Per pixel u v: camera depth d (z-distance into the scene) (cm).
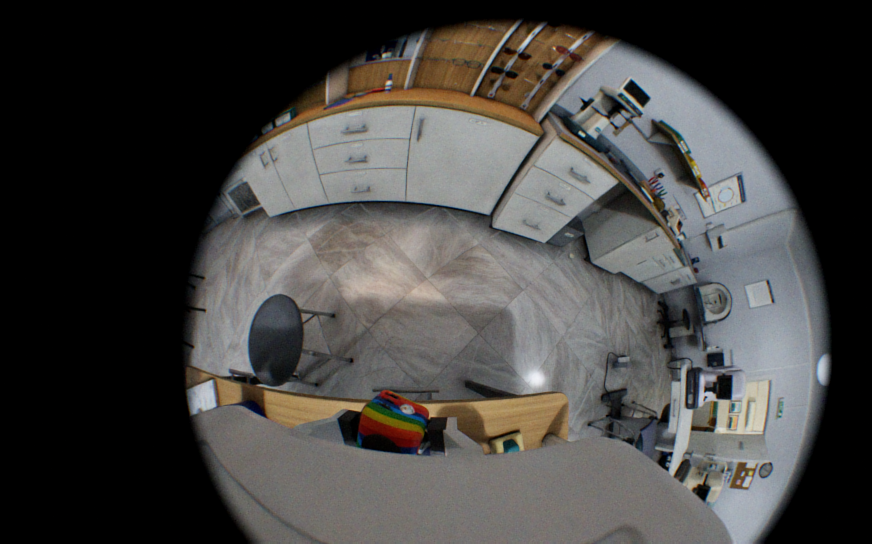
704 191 49.8
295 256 57.7
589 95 29.1
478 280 111.6
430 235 100.8
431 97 24.5
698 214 90.9
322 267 68.9
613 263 148.0
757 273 80.9
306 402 16.2
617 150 66.5
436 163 63.0
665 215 84.2
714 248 114.9
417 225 97.3
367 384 78.3
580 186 70.9
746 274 103.2
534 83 27.1
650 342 208.2
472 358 104.6
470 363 103.8
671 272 159.5
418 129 37.3
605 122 32.4
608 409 151.6
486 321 110.8
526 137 50.8
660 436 101.5
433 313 97.9
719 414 312.8
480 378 105.2
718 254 131.2
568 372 133.5
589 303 153.9
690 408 75.5
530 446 31.1
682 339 238.5
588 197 78.0
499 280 117.8
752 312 103.4
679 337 244.4
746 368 115.4
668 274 165.9
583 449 5.2
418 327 93.6
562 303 139.0
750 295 103.0
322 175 38.2
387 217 88.5
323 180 41.9
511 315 118.5
